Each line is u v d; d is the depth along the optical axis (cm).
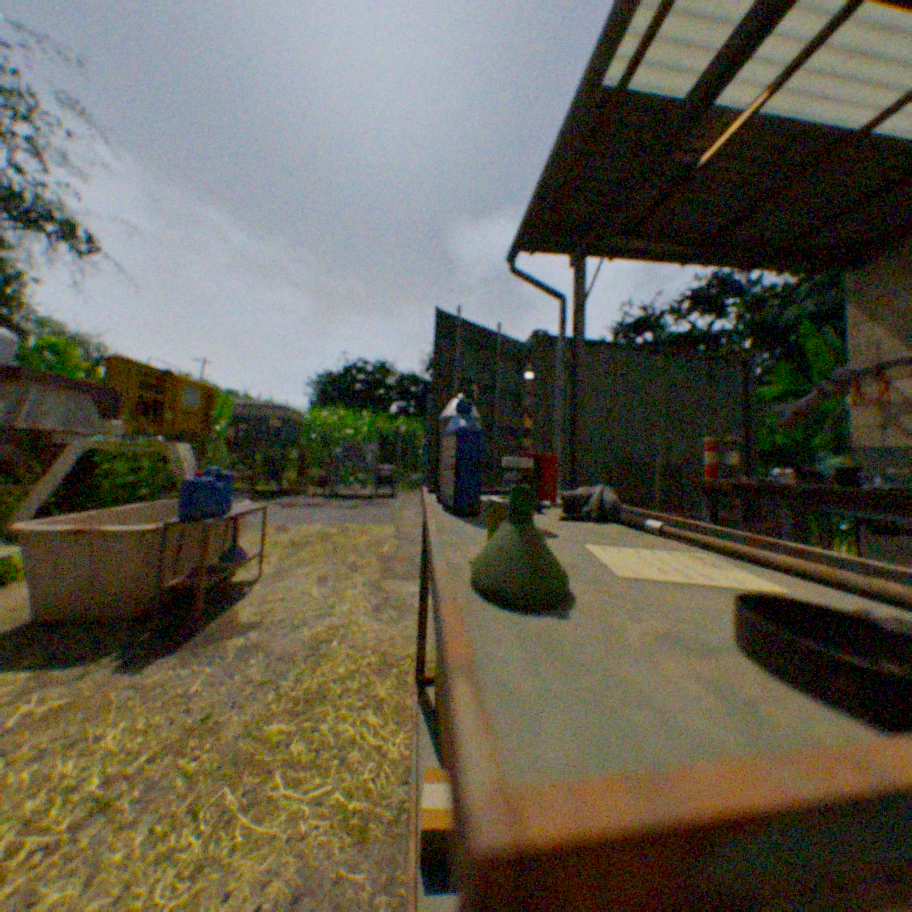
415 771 57.7
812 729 11.5
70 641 124.9
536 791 7.1
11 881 55.9
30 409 329.6
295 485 608.2
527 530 22.7
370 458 628.0
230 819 66.5
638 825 6.5
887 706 11.5
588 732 10.9
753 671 14.7
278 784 74.2
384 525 363.6
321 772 77.5
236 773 76.4
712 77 117.7
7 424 313.7
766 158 174.1
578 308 214.4
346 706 98.3
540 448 297.4
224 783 73.9
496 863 5.9
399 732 89.8
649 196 197.4
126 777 74.0
